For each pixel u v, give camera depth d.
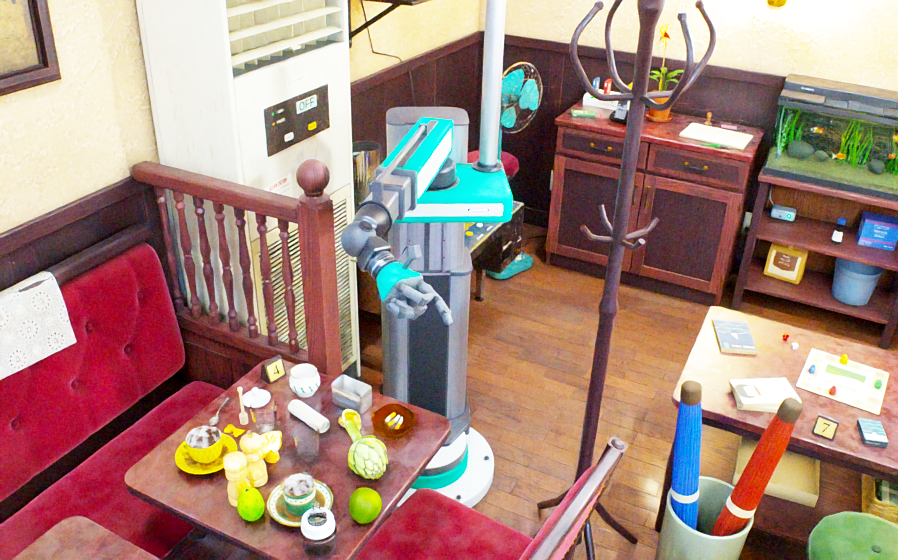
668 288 3.829
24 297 1.953
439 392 2.689
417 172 1.805
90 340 2.138
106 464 2.126
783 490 2.405
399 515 2.026
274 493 1.736
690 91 3.758
